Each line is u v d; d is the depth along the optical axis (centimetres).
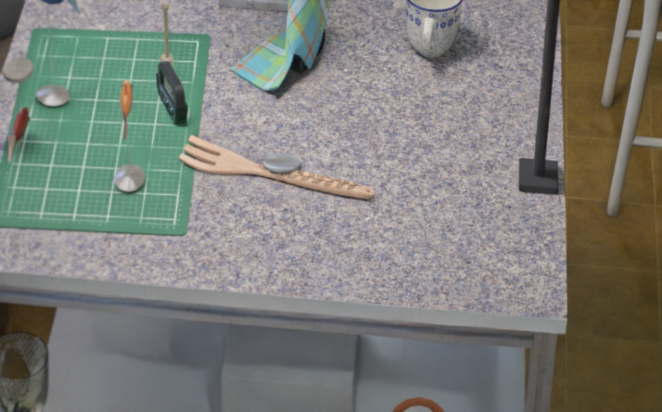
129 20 315.8
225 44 312.4
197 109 298.9
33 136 291.5
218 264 273.3
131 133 293.5
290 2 303.2
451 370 350.6
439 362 352.0
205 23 316.4
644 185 432.5
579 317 399.2
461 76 309.8
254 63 308.1
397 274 274.2
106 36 311.7
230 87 304.0
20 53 307.4
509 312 269.8
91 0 319.4
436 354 353.5
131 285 269.5
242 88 304.0
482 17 322.4
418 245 279.0
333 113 300.7
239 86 304.3
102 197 282.0
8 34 450.2
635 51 470.5
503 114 303.2
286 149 293.4
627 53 469.6
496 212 285.5
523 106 305.0
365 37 316.1
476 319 270.0
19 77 282.0
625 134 413.1
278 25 317.2
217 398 341.6
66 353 347.1
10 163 286.4
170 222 278.9
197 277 271.0
